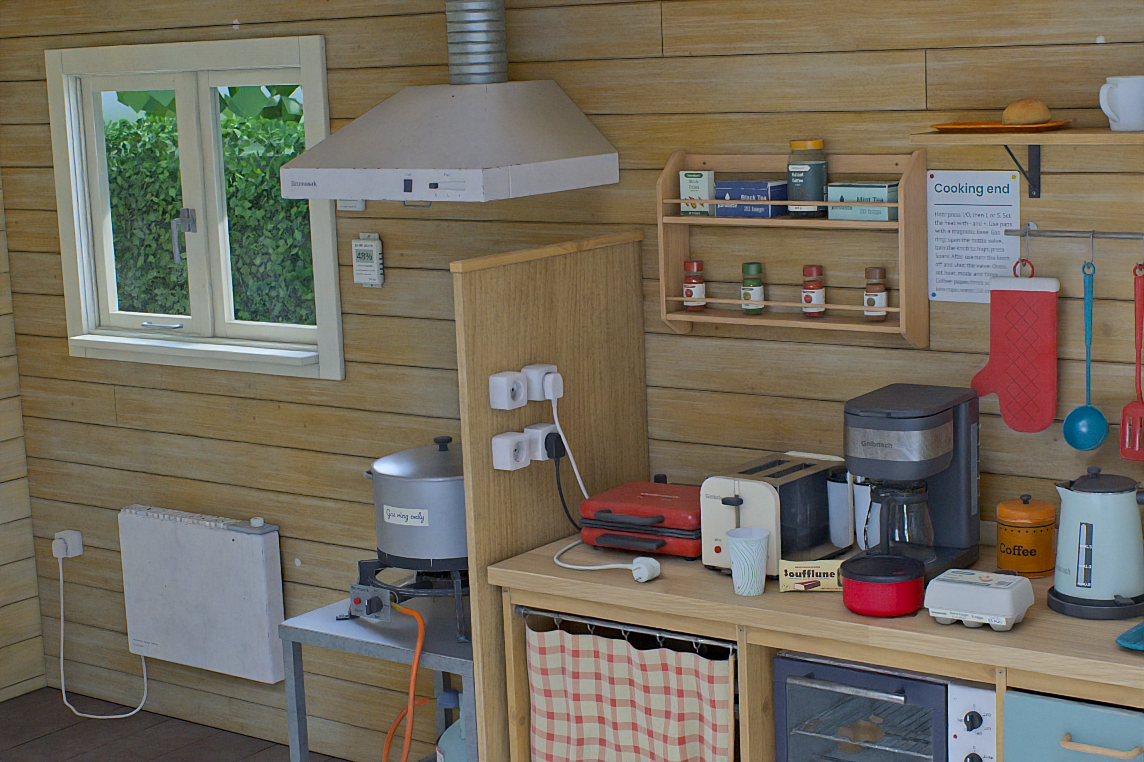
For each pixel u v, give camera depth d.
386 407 4.765
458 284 3.783
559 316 4.034
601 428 4.177
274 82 4.858
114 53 5.106
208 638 5.135
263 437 5.032
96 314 5.371
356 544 4.898
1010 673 3.275
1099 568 3.350
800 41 3.947
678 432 4.272
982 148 3.753
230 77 4.945
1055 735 3.223
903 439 3.517
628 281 4.220
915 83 3.813
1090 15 3.587
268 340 5.012
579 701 3.841
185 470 5.227
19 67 5.369
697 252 4.171
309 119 4.737
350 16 4.639
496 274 3.862
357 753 5.013
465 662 3.982
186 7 4.953
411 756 4.902
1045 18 3.638
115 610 5.491
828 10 3.899
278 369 4.933
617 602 3.691
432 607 4.360
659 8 4.130
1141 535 3.379
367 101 4.647
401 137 4.105
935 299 3.859
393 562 4.207
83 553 5.534
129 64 5.079
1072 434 3.666
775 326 4.086
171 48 4.978
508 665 3.923
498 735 3.963
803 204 3.892
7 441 5.565
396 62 4.576
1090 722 3.183
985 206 3.766
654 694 3.739
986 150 3.749
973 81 3.742
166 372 5.210
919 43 3.795
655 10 4.137
